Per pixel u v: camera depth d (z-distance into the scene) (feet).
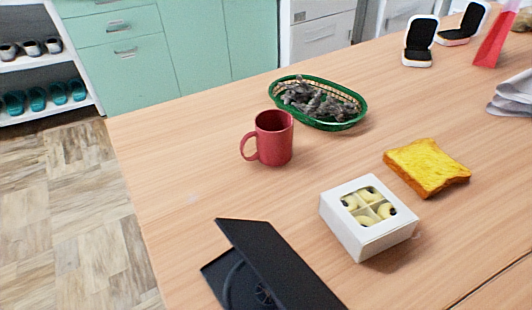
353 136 2.489
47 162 6.106
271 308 1.554
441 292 1.599
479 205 1.980
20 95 6.717
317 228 1.878
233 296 1.600
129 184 2.175
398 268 1.692
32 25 6.572
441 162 2.148
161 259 1.761
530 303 1.571
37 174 5.880
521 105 2.642
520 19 3.683
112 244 4.771
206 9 6.249
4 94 6.482
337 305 1.477
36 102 6.617
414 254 1.749
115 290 4.264
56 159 6.161
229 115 2.737
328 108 2.556
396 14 8.409
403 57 3.293
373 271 1.682
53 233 4.944
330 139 2.470
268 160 2.225
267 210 1.982
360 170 2.218
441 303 1.561
